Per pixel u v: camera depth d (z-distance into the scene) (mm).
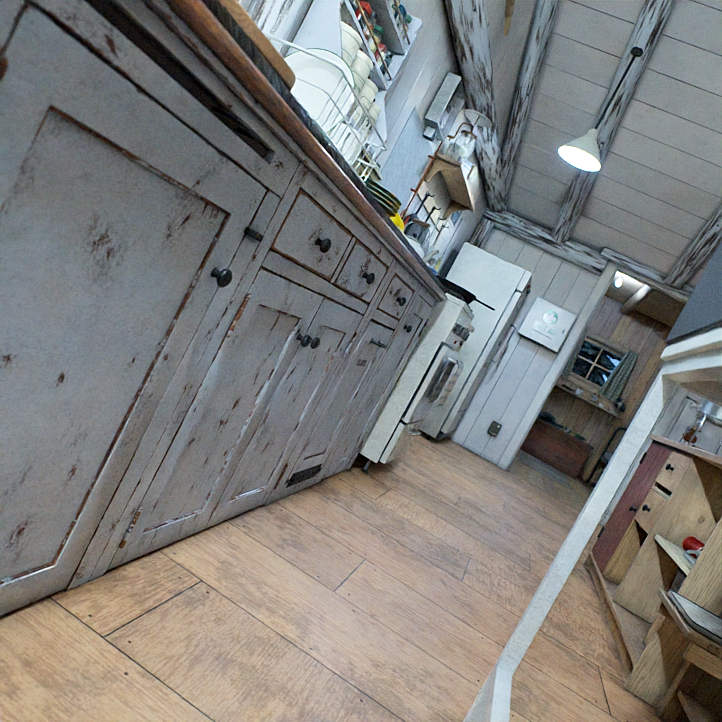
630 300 7570
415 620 1695
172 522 1365
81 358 842
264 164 996
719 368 778
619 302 8423
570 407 8514
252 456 1632
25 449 831
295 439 1874
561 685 1771
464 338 3197
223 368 1218
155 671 1023
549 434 8041
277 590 1474
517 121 4559
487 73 3144
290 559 1666
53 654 949
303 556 1724
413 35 2343
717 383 1085
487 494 3965
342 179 1210
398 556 2098
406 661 1461
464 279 4856
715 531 1950
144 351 965
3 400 753
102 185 727
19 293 696
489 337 4794
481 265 4830
